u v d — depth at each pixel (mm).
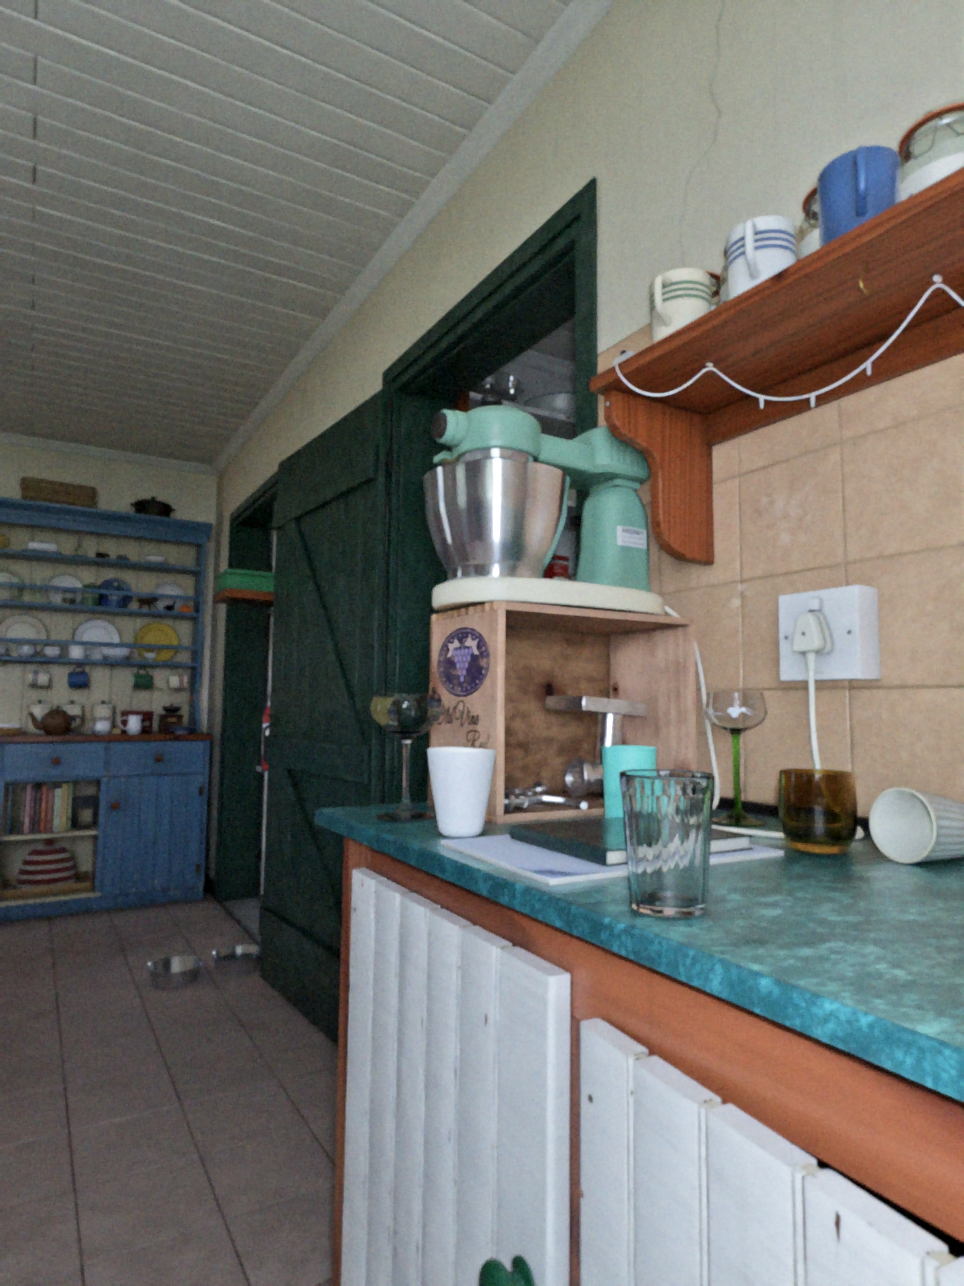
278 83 1799
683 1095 493
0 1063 2227
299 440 3265
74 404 3749
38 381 3486
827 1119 440
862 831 919
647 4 1443
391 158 2037
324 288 2678
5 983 2857
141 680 4260
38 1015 2570
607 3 1534
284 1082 2134
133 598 4450
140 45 1694
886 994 414
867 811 975
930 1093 392
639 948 526
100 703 4322
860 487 1009
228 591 2997
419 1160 821
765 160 1181
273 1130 1894
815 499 1066
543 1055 642
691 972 485
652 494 1181
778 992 429
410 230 2304
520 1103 666
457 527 1066
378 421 2367
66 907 3790
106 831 3882
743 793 1145
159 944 3336
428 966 827
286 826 2795
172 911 3863
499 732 1004
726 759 1176
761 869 731
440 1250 771
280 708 2921
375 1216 907
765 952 483
